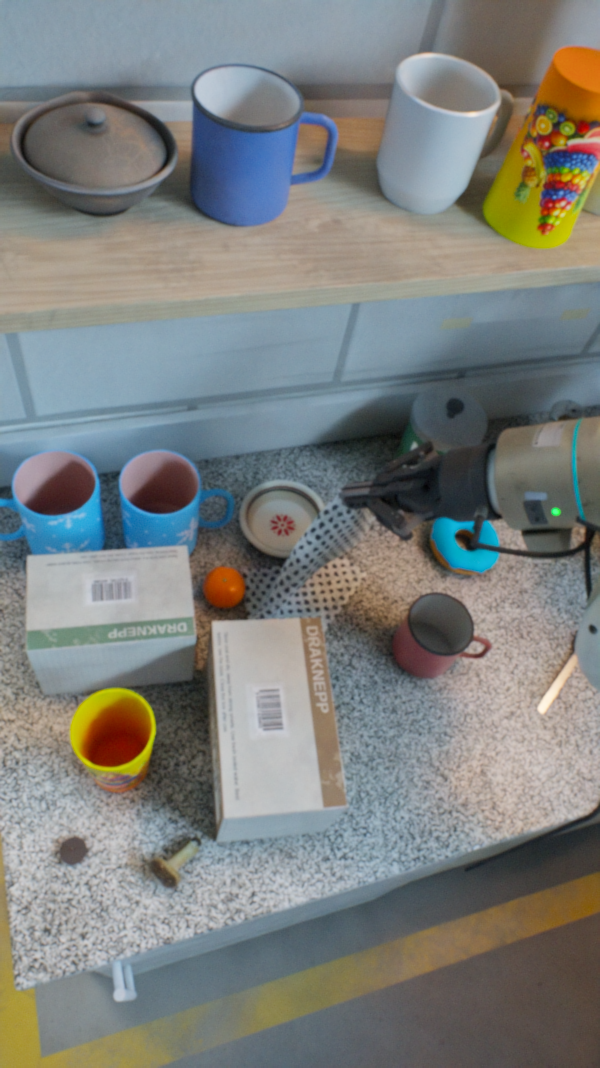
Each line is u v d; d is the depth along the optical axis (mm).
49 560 814
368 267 602
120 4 578
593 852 1777
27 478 905
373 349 1004
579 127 565
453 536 1036
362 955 1593
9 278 536
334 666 943
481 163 700
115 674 850
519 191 618
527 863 1741
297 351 967
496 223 648
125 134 553
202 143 555
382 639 972
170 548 843
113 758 844
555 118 568
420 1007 1561
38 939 748
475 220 654
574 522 683
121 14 584
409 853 843
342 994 1551
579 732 948
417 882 1683
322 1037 1508
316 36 639
